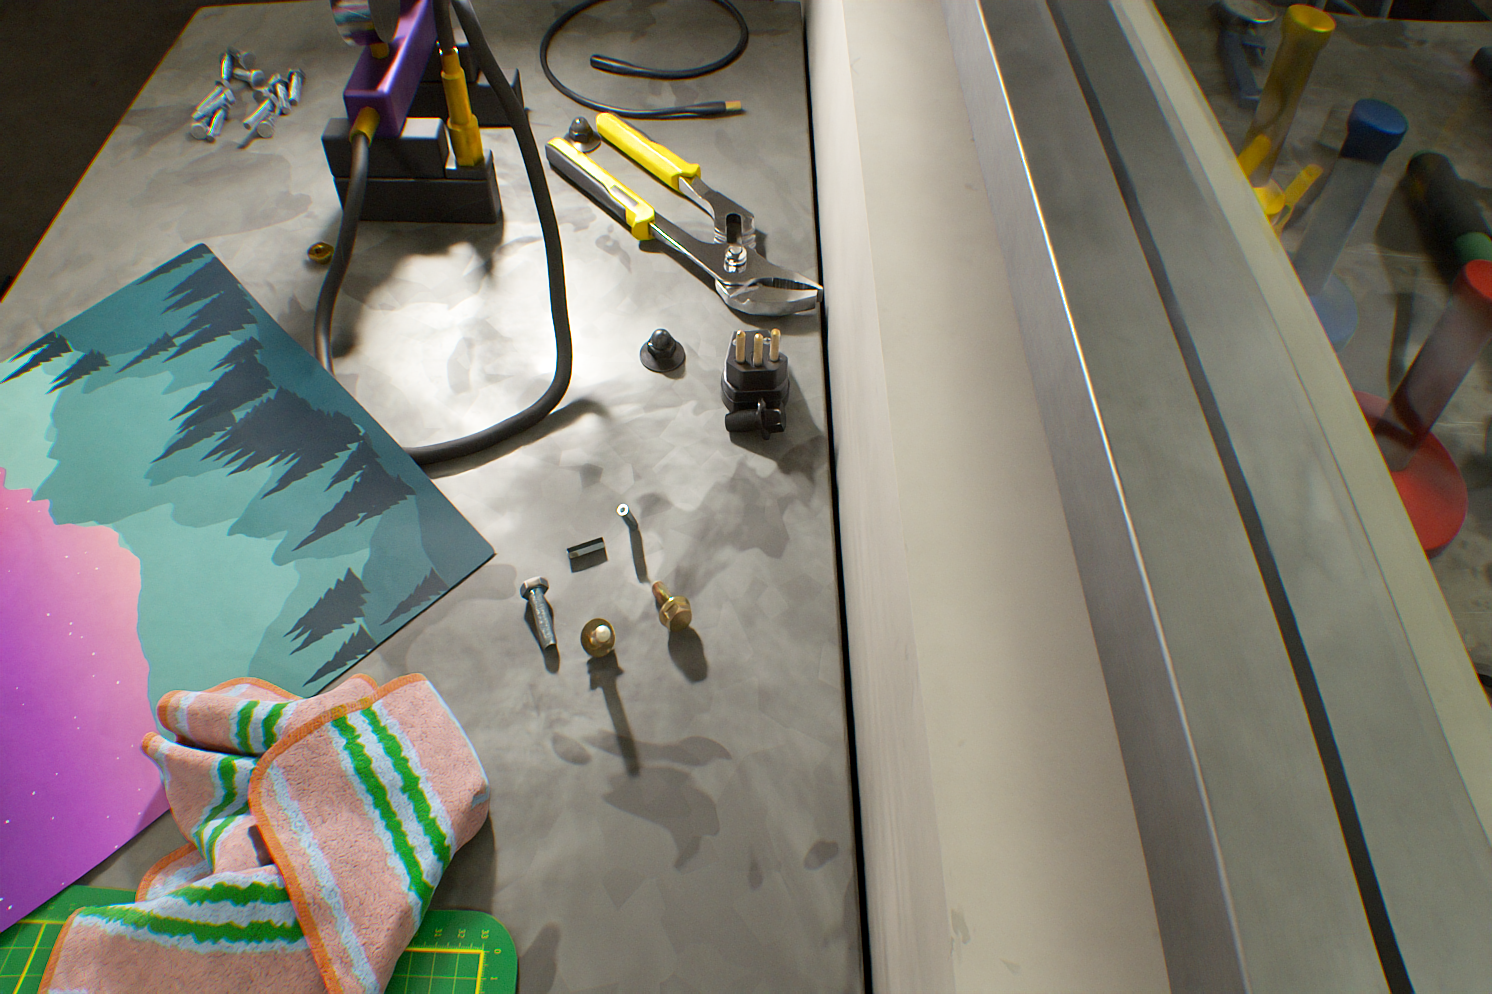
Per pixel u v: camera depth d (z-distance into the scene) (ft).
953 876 0.924
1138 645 0.958
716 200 2.295
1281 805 0.812
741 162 2.455
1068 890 0.917
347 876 1.316
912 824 1.083
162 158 2.444
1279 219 2.366
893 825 1.204
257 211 2.307
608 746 1.524
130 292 2.133
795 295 2.085
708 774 1.500
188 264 2.189
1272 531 0.985
